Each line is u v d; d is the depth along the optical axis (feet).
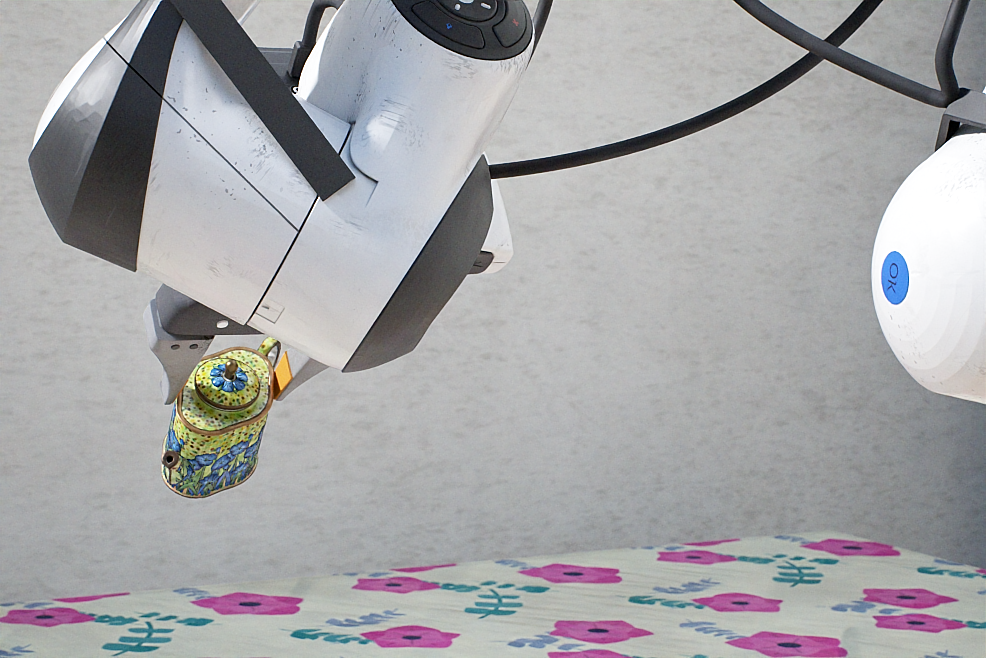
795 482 8.251
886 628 6.344
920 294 3.055
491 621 6.327
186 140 3.199
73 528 6.919
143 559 7.039
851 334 8.319
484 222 3.389
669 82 7.837
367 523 7.410
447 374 7.508
